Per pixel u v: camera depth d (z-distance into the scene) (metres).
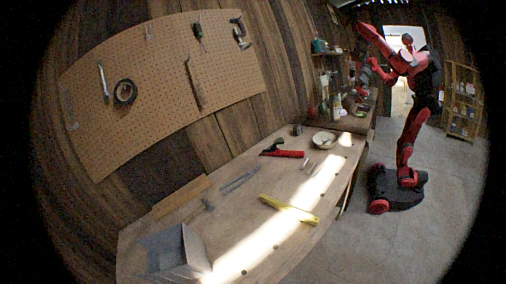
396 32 1.390
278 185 0.521
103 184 0.336
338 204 0.864
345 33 1.897
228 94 0.699
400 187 0.726
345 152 0.552
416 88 0.382
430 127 1.100
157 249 0.276
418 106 0.435
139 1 0.233
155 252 0.272
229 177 0.660
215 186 0.621
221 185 0.618
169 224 0.434
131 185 0.452
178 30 0.440
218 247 0.325
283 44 0.901
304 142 0.747
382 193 0.767
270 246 0.302
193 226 0.417
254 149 0.848
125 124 0.397
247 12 0.650
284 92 0.996
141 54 0.369
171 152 0.586
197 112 0.615
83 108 0.218
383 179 0.899
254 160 0.737
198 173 0.696
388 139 1.536
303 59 1.079
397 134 1.513
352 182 0.821
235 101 0.734
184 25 0.448
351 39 1.890
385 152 1.362
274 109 0.959
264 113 0.909
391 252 0.402
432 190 0.479
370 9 1.089
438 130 0.897
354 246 0.658
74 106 0.171
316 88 1.280
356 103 1.038
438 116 0.879
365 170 1.302
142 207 0.493
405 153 0.589
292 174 0.553
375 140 1.667
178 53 0.483
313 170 0.531
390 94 1.810
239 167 0.716
